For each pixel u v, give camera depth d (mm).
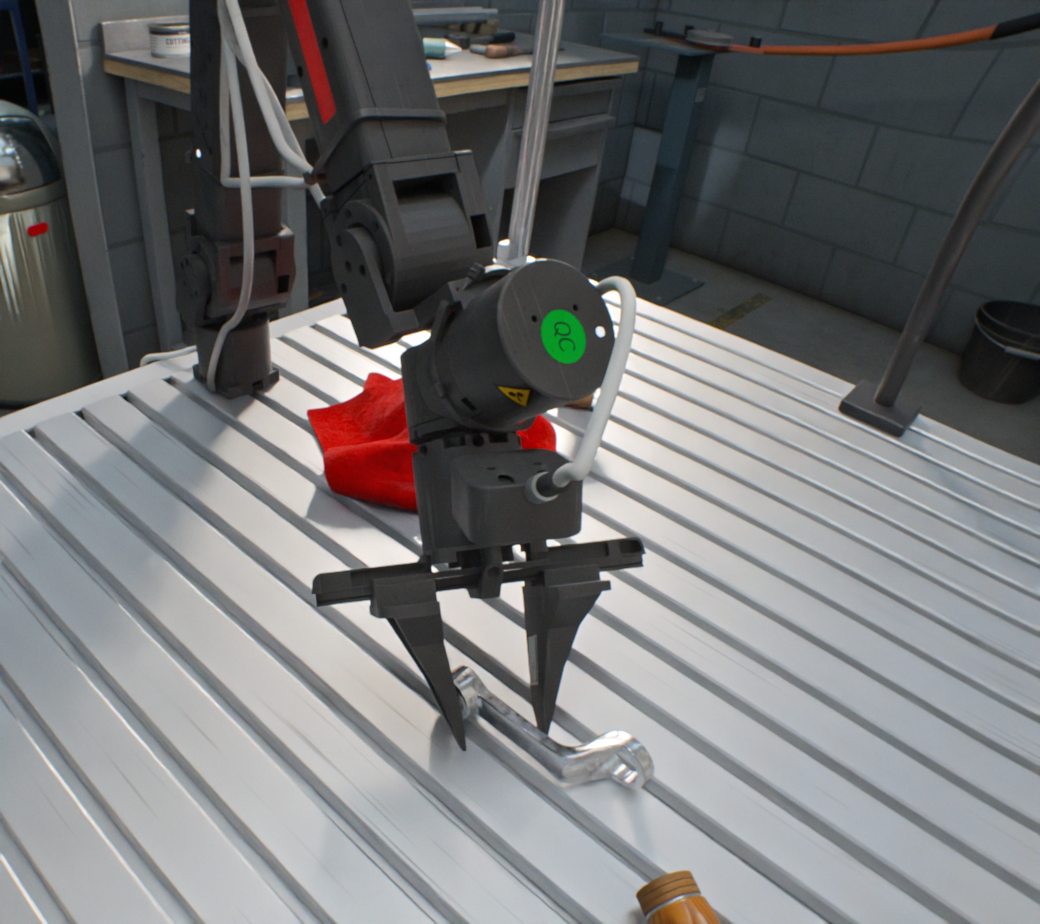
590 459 254
